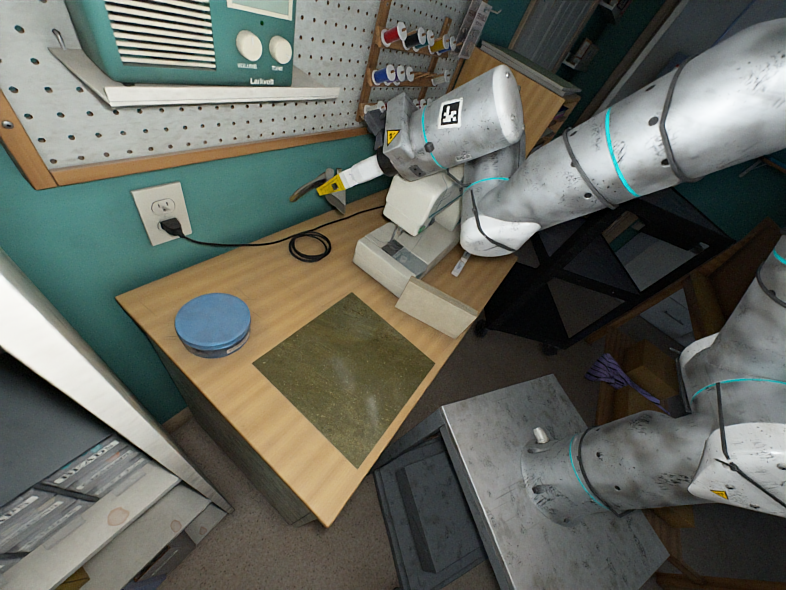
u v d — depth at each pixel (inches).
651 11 83.96
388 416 21.82
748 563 57.92
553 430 27.22
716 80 9.04
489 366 66.77
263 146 21.41
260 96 14.72
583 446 20.04
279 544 36.79
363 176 20.27
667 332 103.72
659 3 82.50
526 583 19.01
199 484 18.66
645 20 85.36
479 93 14.63
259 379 20.40
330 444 19.39
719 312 51.53
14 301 4.69
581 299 99.14
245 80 14.37
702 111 9.38
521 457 24.28
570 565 20.57
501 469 23.19
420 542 35.45
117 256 19.55
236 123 19.05
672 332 102.84
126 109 14.37
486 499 21.40
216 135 18.55
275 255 27.80
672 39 133.21
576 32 68.61
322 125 24.91
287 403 20.05
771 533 64.56
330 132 25.82
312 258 28.80
